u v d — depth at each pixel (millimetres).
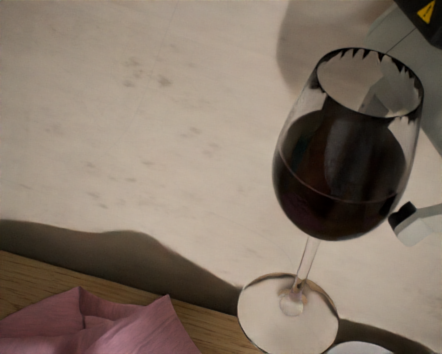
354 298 702
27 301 647
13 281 659
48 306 607
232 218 659
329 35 548
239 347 679
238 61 568
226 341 680
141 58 574
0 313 630
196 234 673
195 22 552
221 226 665
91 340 573
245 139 608
